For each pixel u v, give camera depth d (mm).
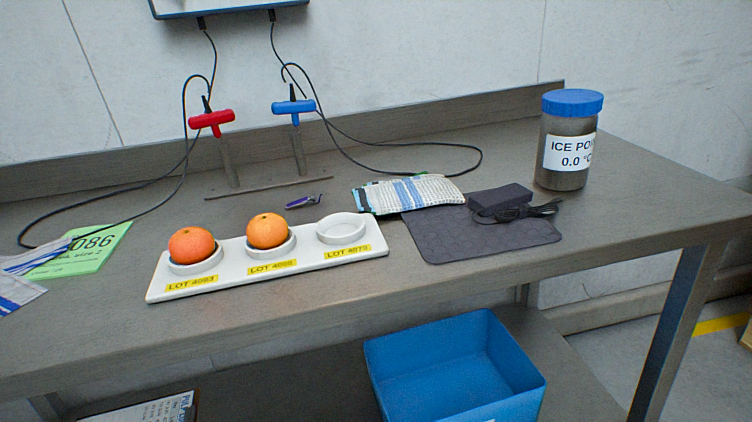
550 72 1127
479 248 620
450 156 927
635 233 621
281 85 995
